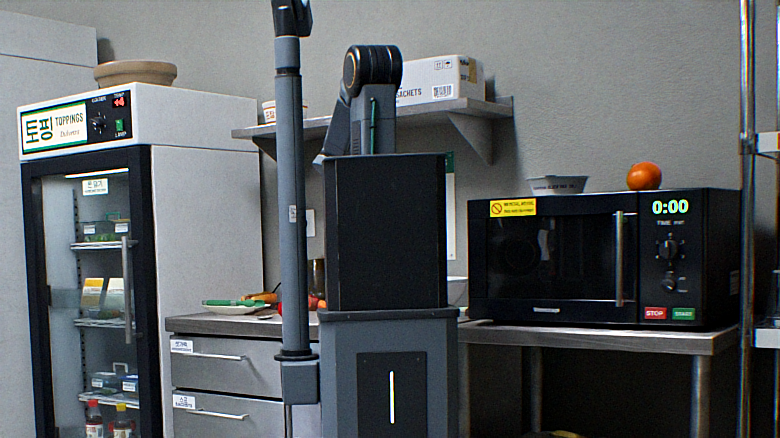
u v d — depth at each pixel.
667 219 1.775
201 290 2.799
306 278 1.716
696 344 1.716
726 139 2.101
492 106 2.345
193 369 2.567
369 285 1.572
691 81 2.139
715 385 2.172
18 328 3.229
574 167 2.351
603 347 1.837
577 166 2.345
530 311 1.986
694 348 1.719
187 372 2.584
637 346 1.791
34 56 3.234
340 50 2.794
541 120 2.397
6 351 3.193
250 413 2.441
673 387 2.239
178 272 2.719
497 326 2.030
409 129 2.663
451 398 1.576
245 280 2.958
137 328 2.657
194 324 2.533
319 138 2.850
